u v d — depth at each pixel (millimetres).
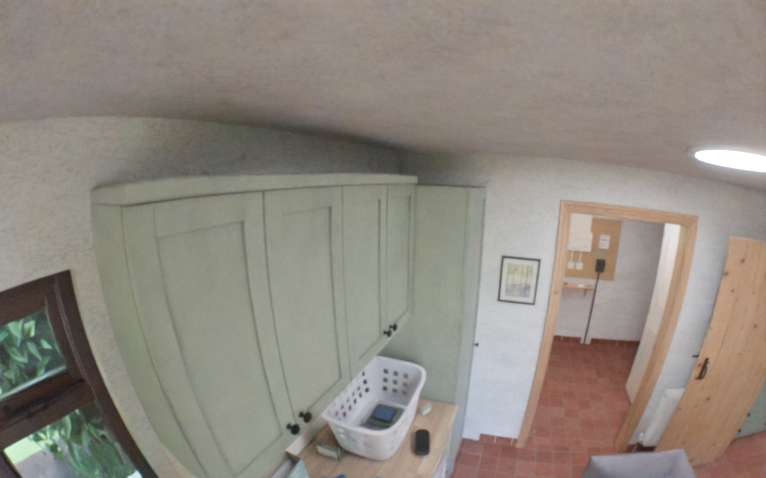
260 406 596
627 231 3532
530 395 2092
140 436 461
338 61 399
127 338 392
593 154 1354
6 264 154
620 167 1667
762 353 1197
